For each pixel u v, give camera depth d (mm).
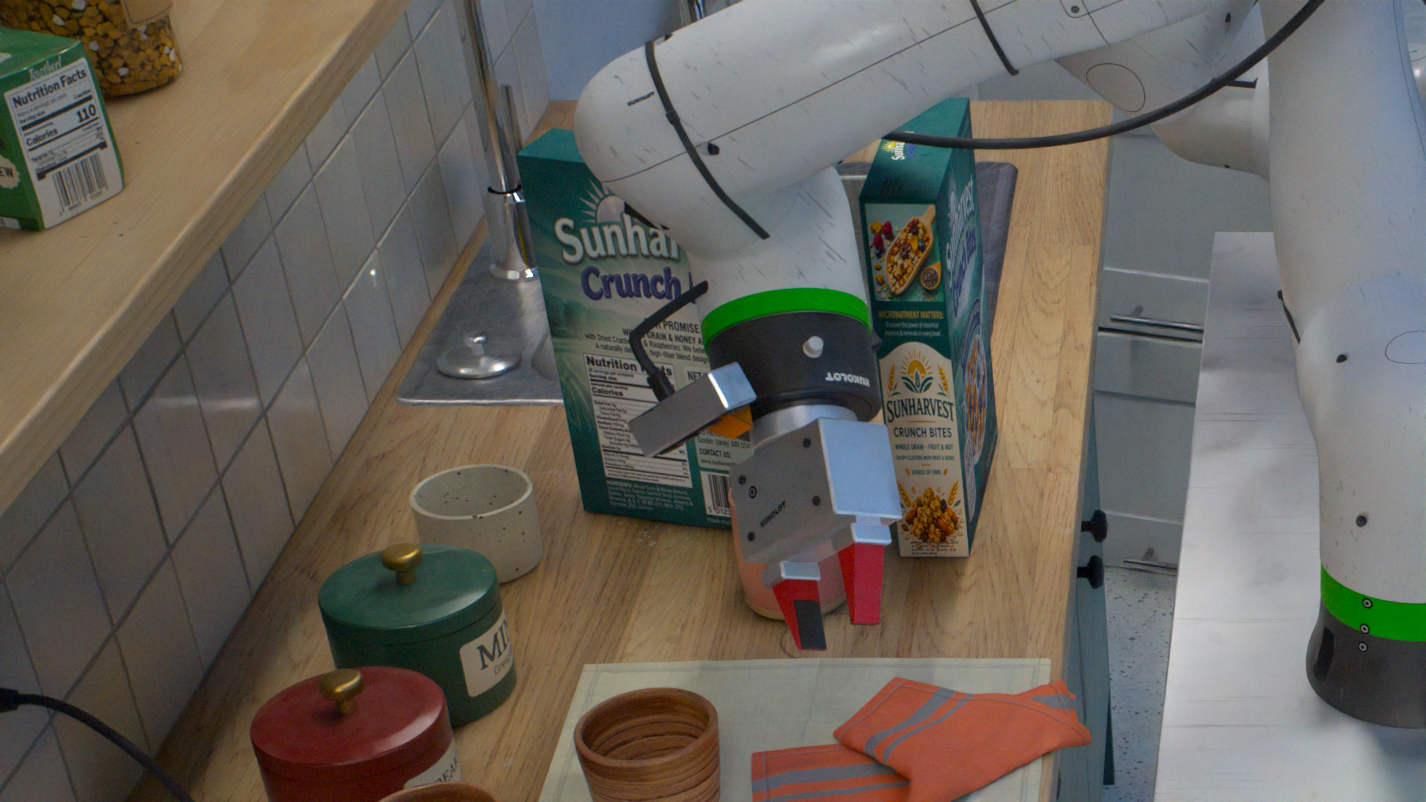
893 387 1960
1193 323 3512
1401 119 1790
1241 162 2272
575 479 2147
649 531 2075
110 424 1759
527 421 2232
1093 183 2678
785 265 1636
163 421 1837
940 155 1949
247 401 1986
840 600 1971
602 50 3127
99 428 1743
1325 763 1757
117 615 1761
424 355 2328
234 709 1864
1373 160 1788
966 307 2025
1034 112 2844
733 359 1632
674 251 1950
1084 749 2762
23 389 1199
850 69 1519
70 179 1352
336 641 1812
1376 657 1780
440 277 2448
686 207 1553
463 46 2360
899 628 1952
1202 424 2176
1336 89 1764
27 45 1341
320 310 2140
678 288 1967
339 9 1627
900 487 2005
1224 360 2277
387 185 2314
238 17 1611
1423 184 1817
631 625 1956
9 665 1617
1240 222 3461
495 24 2658
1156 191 3473
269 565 2017
